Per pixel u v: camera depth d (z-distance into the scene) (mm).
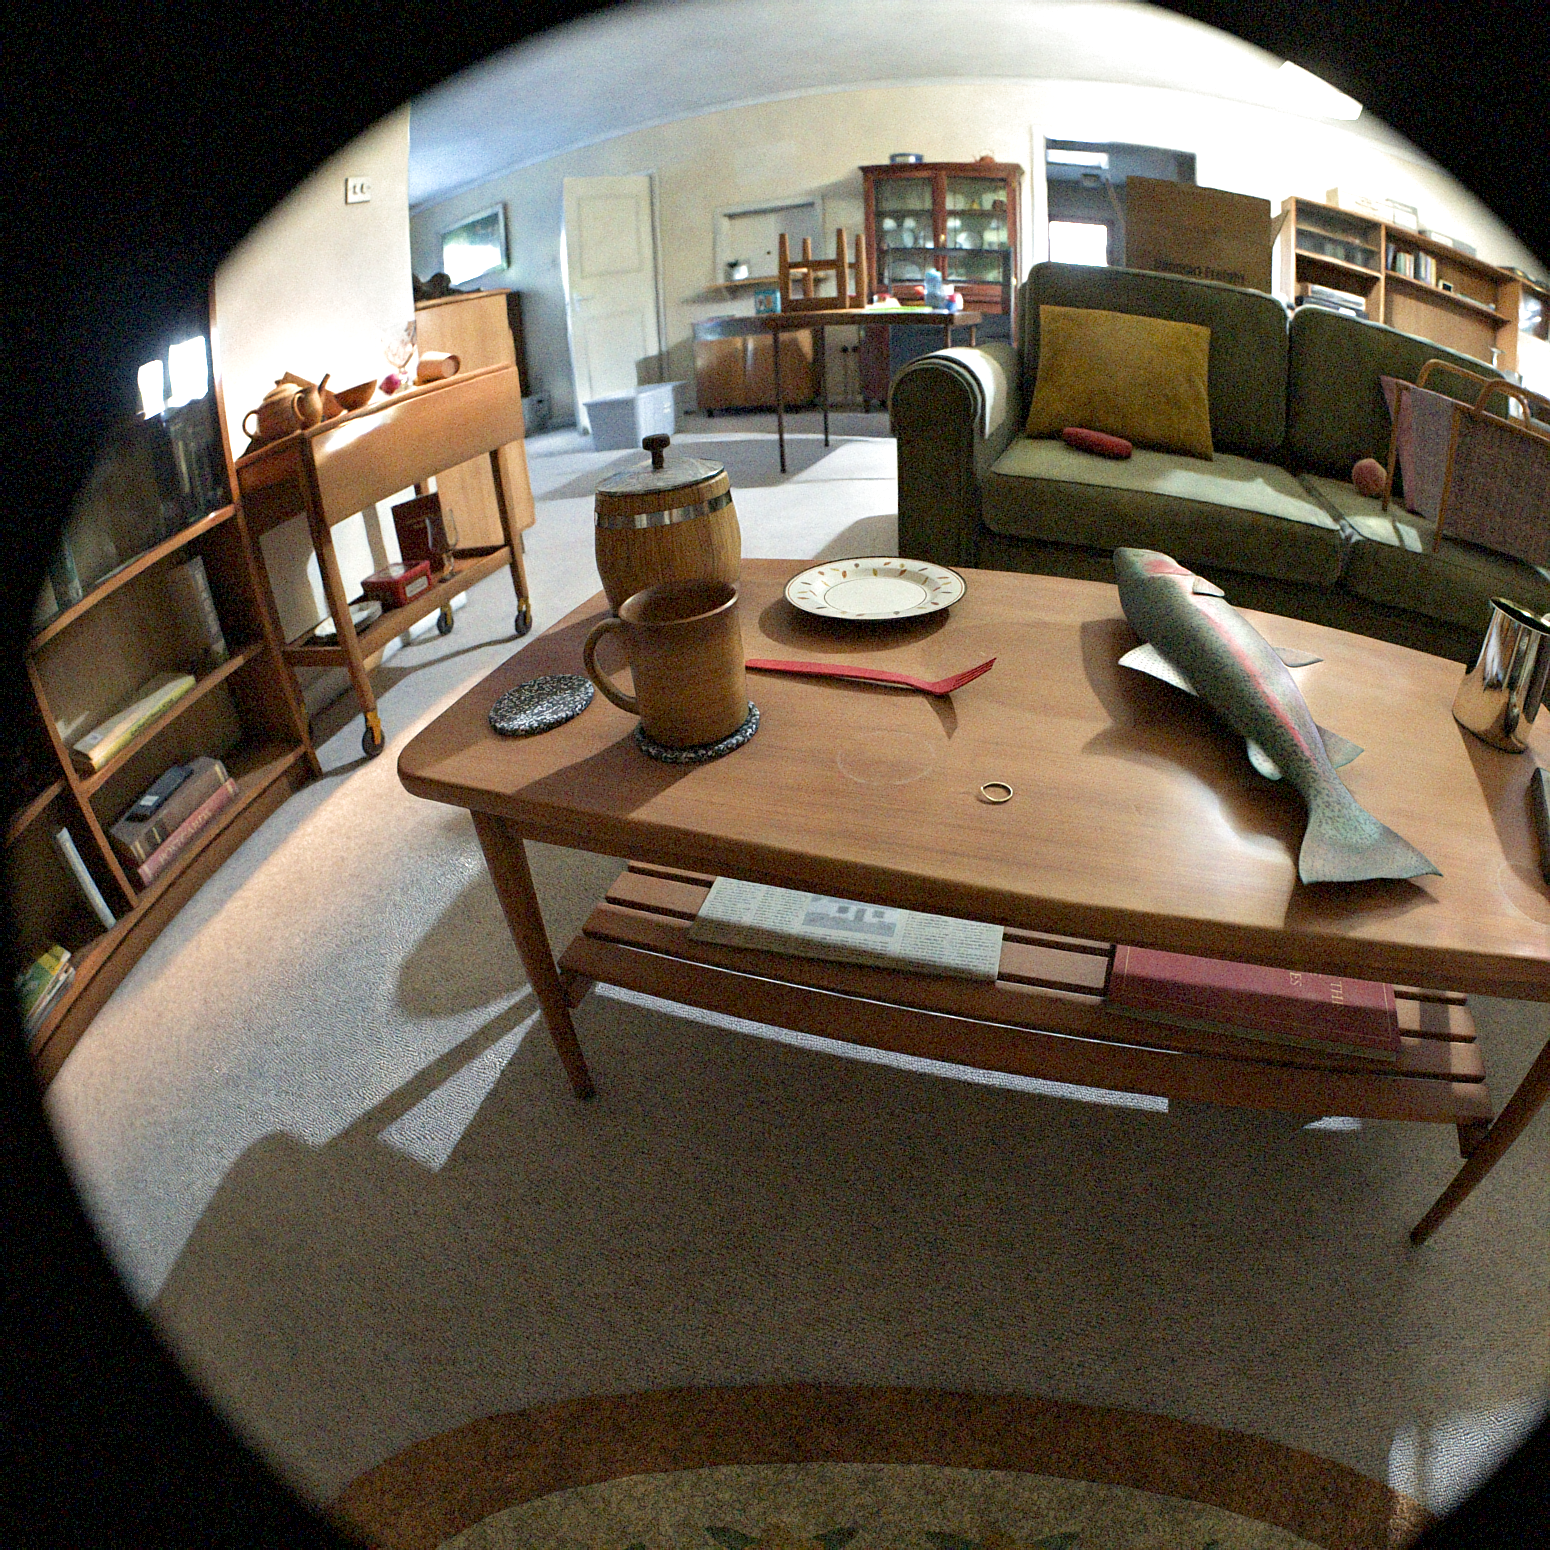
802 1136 777
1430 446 973
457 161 3233
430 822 1214
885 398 4304
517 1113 786
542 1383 546
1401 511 1218
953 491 1212
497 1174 722
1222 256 1470
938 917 758
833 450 3424
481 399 1350
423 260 4432
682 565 653
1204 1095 595
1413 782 495
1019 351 1592
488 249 4331
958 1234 687
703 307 4510
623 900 796
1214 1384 536
